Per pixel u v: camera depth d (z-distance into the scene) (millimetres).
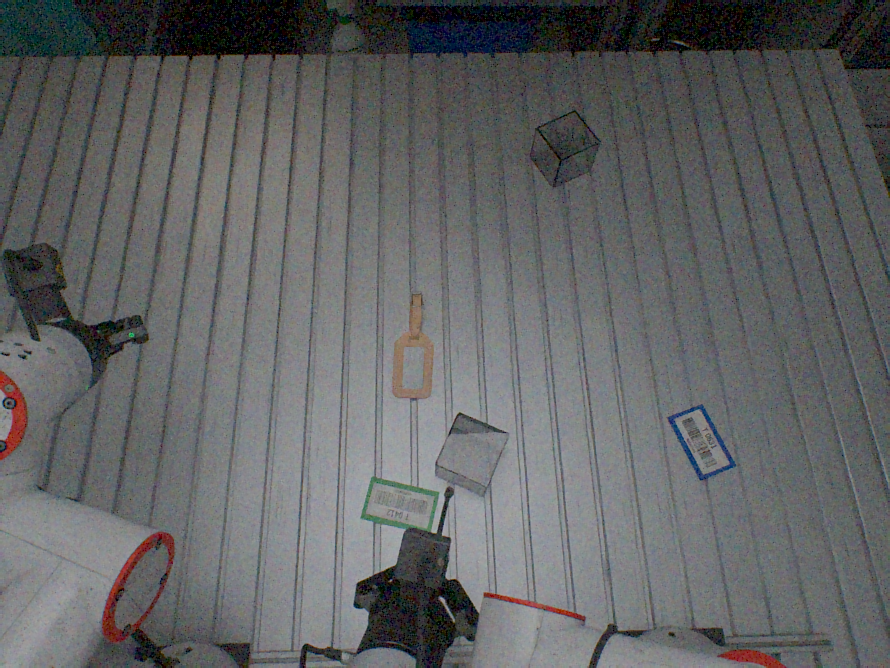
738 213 1110
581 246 1080
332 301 1034
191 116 1173
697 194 1124
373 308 1030
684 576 890
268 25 1861
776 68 1239
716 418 969
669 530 905
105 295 1032
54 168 1124
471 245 1078
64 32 1266
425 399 973
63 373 518
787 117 1193
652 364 1002
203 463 931
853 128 1185
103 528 471
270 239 1076
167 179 1120
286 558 883
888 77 1561
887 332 1028
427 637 561
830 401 982
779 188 1131
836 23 1571
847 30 1388
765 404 978
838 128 1196
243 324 1016
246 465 931
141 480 920
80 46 1296
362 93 1200
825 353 1012
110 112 1173
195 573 874
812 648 831
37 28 1266
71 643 433
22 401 446
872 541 903
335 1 1621
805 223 1104
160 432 948
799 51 1257
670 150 1160
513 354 1016
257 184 1118
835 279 1063
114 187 1111
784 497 925
